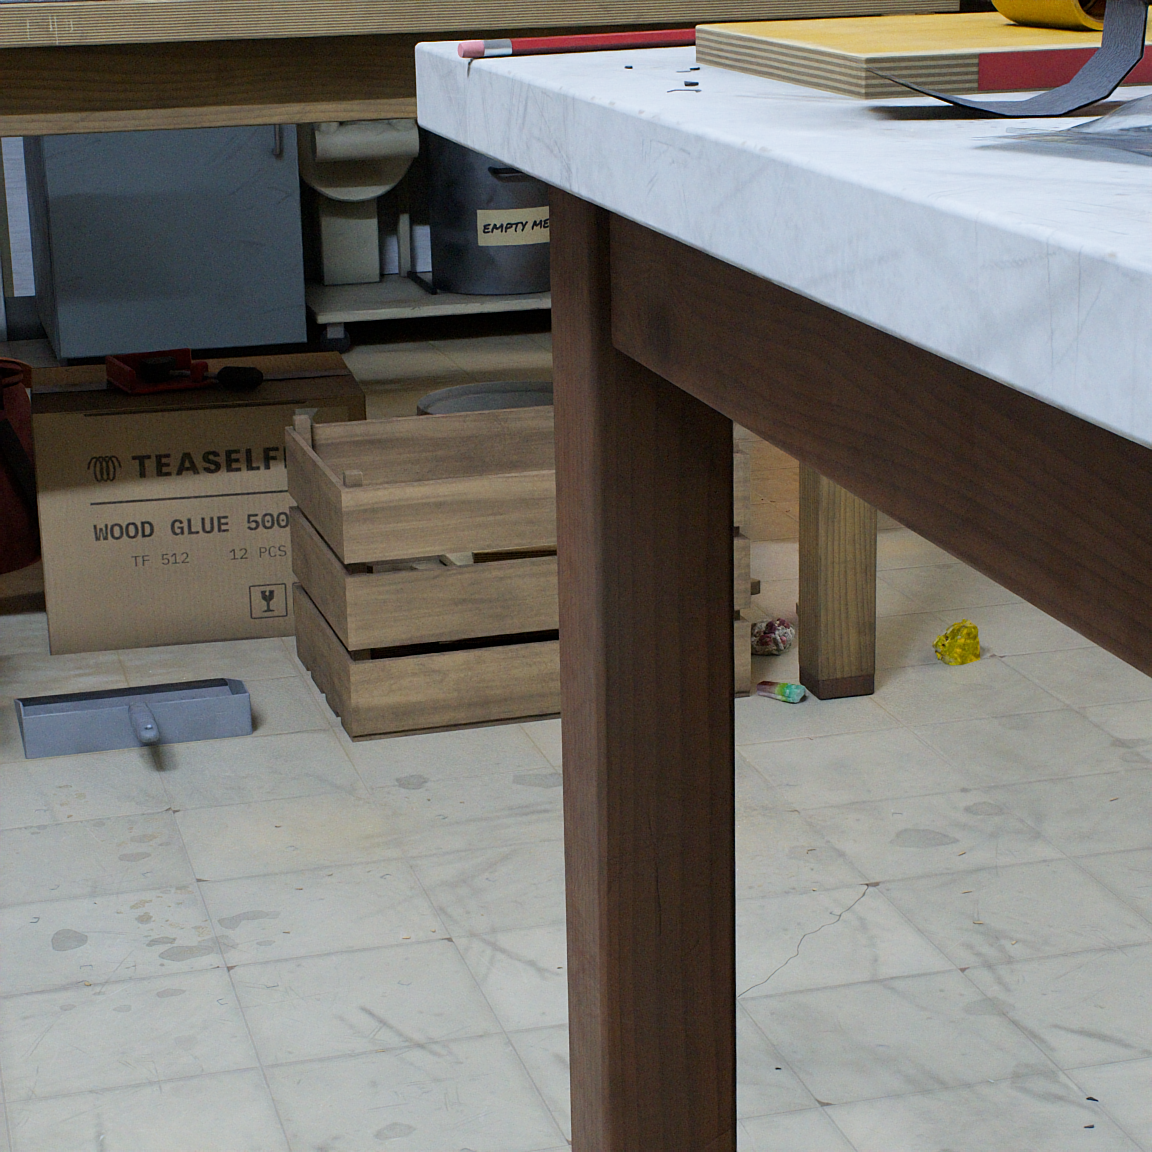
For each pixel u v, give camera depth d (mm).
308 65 2562
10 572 3490
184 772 2706
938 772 2658
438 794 2626
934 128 790
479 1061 2041
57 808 2611
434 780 2666
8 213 5135
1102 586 698
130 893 2391
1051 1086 1980
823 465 900
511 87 1038
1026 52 897
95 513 3083
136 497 3088
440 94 1167
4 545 3457
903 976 2178
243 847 2496
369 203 5204
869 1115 1941
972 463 775
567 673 1243
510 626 2800
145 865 2457
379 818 2564
